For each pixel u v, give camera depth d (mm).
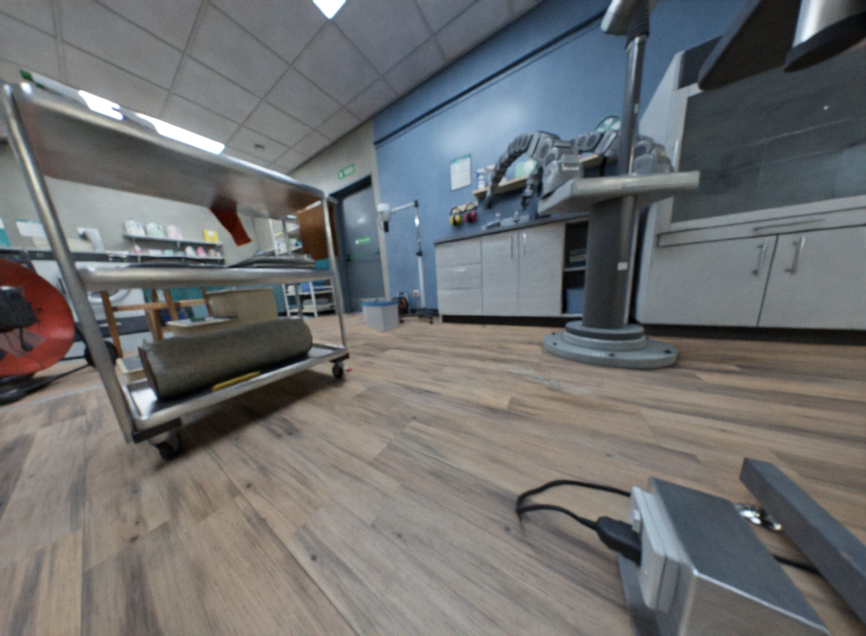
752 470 352
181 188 722
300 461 546
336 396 866
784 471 432
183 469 547
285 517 412
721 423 573
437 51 2017
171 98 2294
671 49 1421
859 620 251
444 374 1000
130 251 3516
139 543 385
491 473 474
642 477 440
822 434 514
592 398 727
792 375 780
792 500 297
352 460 537
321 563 339
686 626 209
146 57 1895
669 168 982
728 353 1007
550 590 292
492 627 264
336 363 971
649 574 234
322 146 3227
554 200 1026
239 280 672
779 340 1099
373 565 332
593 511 384
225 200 834
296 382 1029
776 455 468
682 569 214
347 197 3433
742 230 1058
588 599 282
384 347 1515
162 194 753
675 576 221
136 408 563
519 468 481
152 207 3688
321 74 2154
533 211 2007
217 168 625
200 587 321
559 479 449
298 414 758
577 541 343
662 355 928
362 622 276
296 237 3928
